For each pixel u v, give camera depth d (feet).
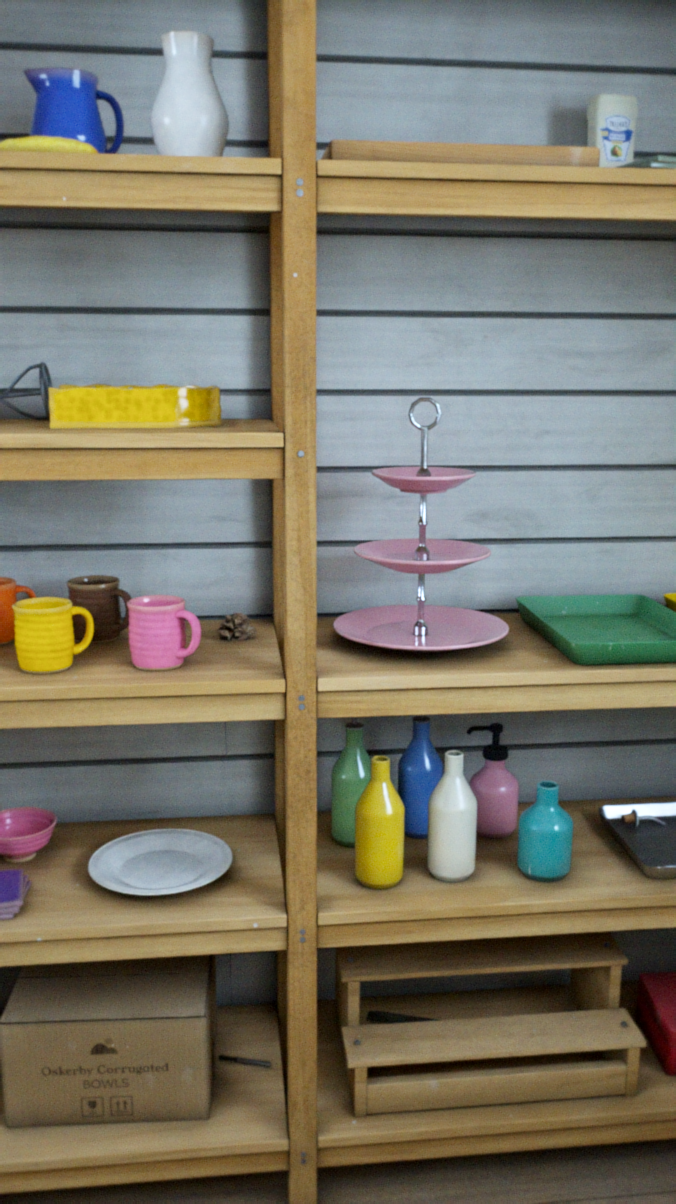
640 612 5.693
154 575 5.543
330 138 5.170
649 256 5.476
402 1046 5.273
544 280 5.441
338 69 5.105
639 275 5.491
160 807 5.831
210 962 5.532
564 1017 5.514
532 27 5.165
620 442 5.676
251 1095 5.372
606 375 5.587
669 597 5.755
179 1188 5.368
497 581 5.768
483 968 5.456
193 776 5.813
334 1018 6.005
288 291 4.201
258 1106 5.293
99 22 4.941
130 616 4.654
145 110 5.046
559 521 5.734
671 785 6.166
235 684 4.533
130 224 5.156
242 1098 5.349
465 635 5.139
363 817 4.965
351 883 5.101
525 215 4.268
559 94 5.248
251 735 5.800
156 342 5.286
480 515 5.676
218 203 4.123
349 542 5.641
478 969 5.453
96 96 4.552
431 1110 5.271
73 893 4.991
